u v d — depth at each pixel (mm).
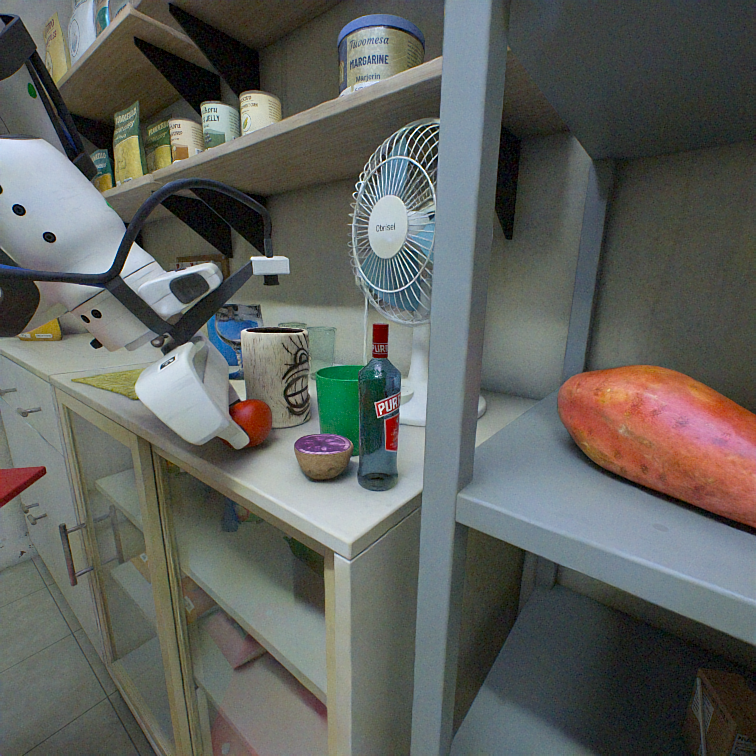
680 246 522
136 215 293
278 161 735
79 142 388
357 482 377
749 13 252
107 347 358
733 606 192
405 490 364
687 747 455
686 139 459
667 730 474
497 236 671
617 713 493
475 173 231
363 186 543
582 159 574
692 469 248
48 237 301
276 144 647
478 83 221
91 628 1010
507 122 549
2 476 500
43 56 1302
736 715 394
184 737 684
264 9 802
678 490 261
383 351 340
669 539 233
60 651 1118
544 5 248
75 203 309
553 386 658
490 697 510
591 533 238
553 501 274
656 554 220
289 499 345
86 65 1017
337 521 314
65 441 820
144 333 348
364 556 307
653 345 560
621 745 458
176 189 295
